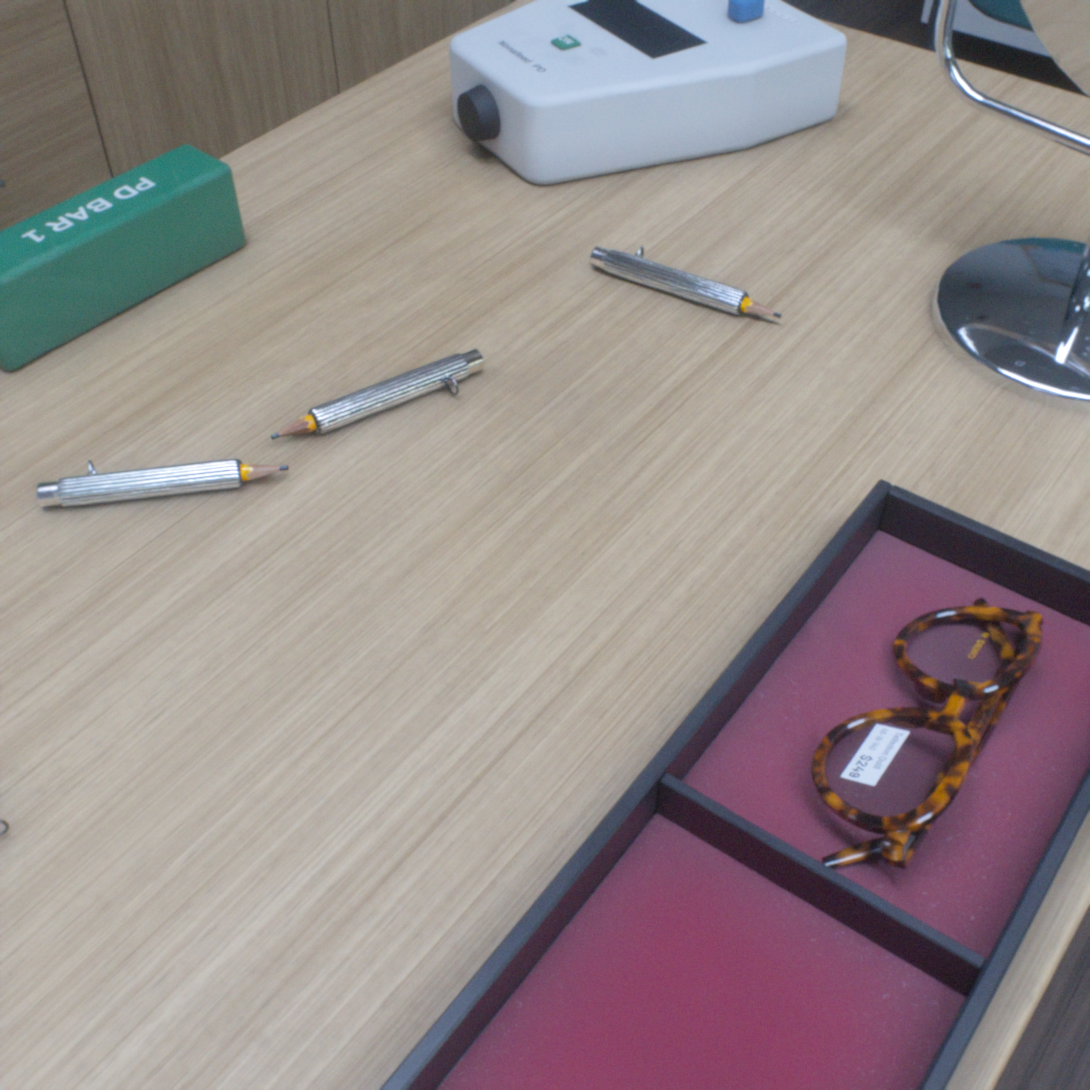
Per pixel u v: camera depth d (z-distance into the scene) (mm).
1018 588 493
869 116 783
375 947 401
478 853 424
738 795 431
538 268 668
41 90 1553
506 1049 371
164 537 531
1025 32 2297
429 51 854
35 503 546
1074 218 698
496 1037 373
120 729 462
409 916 408
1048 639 477
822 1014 377
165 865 422
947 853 414
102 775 447
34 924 407
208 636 492
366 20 1947
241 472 545
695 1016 377
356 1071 373
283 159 753
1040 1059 1116
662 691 471
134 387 602
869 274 661
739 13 745
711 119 728
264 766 450
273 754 453
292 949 400
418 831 430
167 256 647
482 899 412
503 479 553
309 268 671
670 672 477
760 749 444
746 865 412
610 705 467
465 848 426
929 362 608
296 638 491
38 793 442
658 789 418
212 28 1720
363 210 711
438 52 853
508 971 371
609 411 585
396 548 525
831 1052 368
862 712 455
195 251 660
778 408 585
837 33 741
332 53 1920
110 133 1663
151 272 644
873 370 604
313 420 569
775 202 712
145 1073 373
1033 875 385
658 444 568
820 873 388
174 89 1715
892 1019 375
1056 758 440
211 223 659
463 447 568
